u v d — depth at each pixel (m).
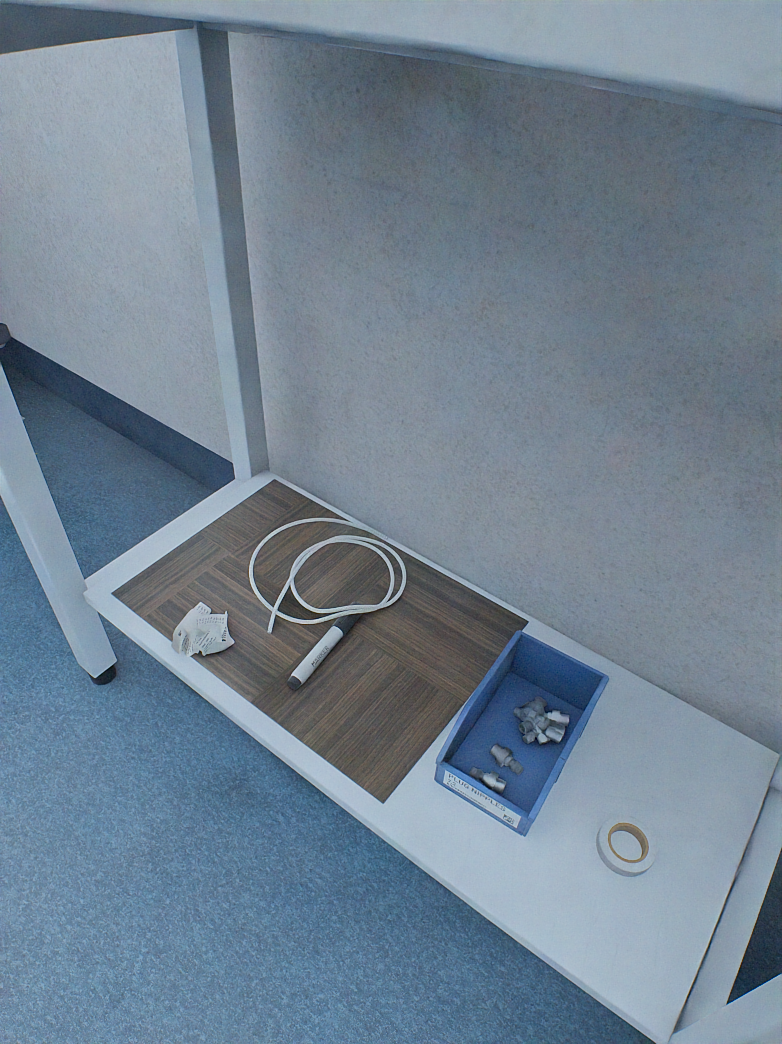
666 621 0.785
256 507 0.976
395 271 0.756
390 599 0.859
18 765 0.874
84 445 1.384
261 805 0.852
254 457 1.015
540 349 0.696
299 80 0.694
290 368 0.960
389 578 0.885
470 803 0.670
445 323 0.752
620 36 0.137
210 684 0.762
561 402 0.715
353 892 0.779
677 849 0.642
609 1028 0.683
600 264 0.609
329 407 0.954
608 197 0.572
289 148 0.751
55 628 1.041
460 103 0.605
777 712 0.754
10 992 0.684
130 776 0.872
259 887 0.779
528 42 0.148
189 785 0.867
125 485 1.296
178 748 0.904
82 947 0.721
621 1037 0.677
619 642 0.851
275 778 0.879
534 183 0.605
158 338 1.131
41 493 0.739
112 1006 0.681
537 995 0.706
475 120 0.605
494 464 0.821
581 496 0.765
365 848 0.817
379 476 0.968
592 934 0.585
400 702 0.750
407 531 0.996
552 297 0.656
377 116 0.663
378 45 0.544
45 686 0.965
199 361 1.092
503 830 0.652
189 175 0.873
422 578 0.887
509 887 0.613
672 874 0.624
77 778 0.866
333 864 0.802
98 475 1.315
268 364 0.986
